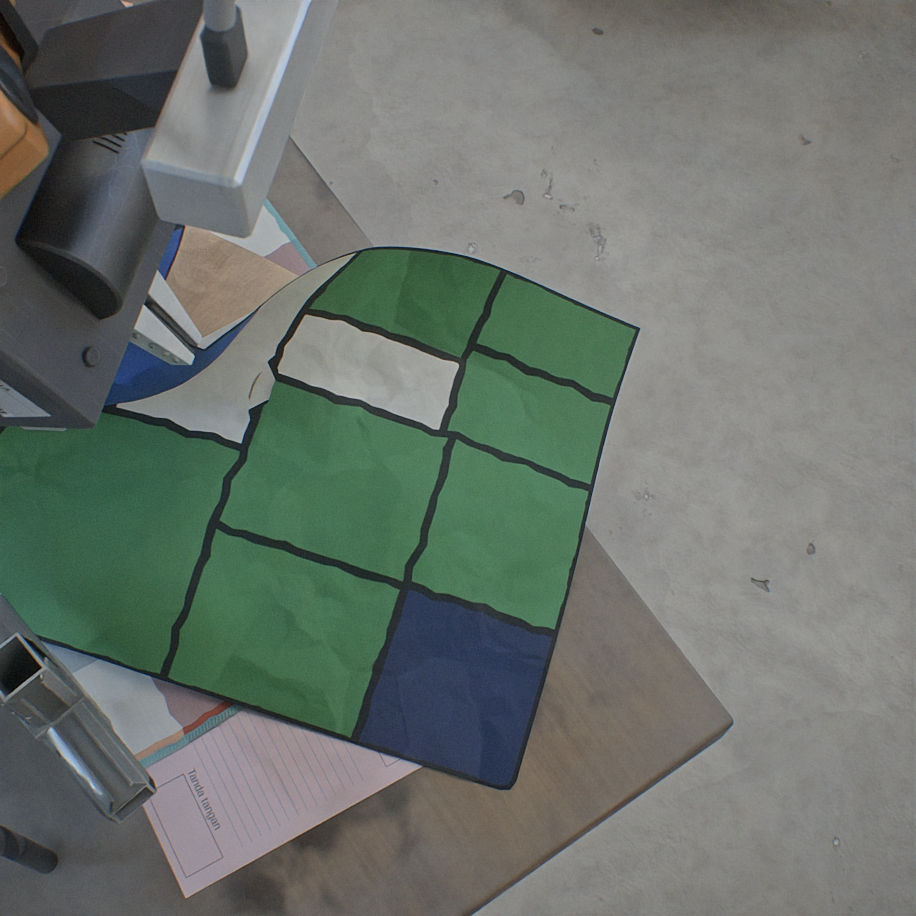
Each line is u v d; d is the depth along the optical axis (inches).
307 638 24.26
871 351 70.15
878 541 66.19
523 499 25.32
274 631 24.23
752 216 73.30
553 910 59.72
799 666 63.84
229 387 24.87
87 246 16.35
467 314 25.56
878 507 66.87
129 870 23.19
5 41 14.75
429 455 25.06
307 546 24.35
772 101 76.17
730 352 70.17
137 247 17.04
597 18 78.45
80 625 24.18
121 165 16.81
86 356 17.24
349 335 25.15
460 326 25.60
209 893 23.04
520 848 23.30
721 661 63.95
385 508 24.57
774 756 62.24
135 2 30.33
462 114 75.93
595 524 66.60
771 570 65.65
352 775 23.76
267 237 27.90
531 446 25.77
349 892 23.04
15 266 16.25
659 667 24.49
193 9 13.97
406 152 74.98
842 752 62.30
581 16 78.51
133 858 23.27
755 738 62.56
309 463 24.71
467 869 23.17
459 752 23.87
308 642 24.25
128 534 24.16
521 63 77.26
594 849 60.71
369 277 24.26
